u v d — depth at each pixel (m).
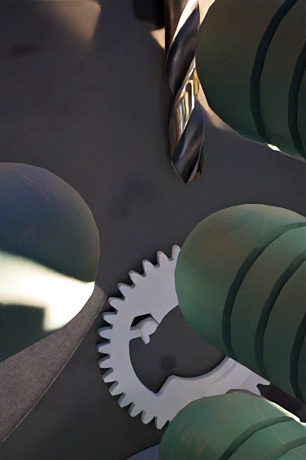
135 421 0.319
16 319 0.160
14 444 0.311
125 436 0.320
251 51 0.144
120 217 0.296
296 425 0.184
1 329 0.158
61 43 0.276
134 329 0.305
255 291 0.158
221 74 0.149
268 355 0.158
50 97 0.280
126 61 0.282
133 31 0.280
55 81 0.279
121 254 0.300
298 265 0.157
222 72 0.149
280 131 0.146
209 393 0.316
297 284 0.154
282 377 0.158
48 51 0.276
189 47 0.278
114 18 0.278
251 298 0.158
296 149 0.146
